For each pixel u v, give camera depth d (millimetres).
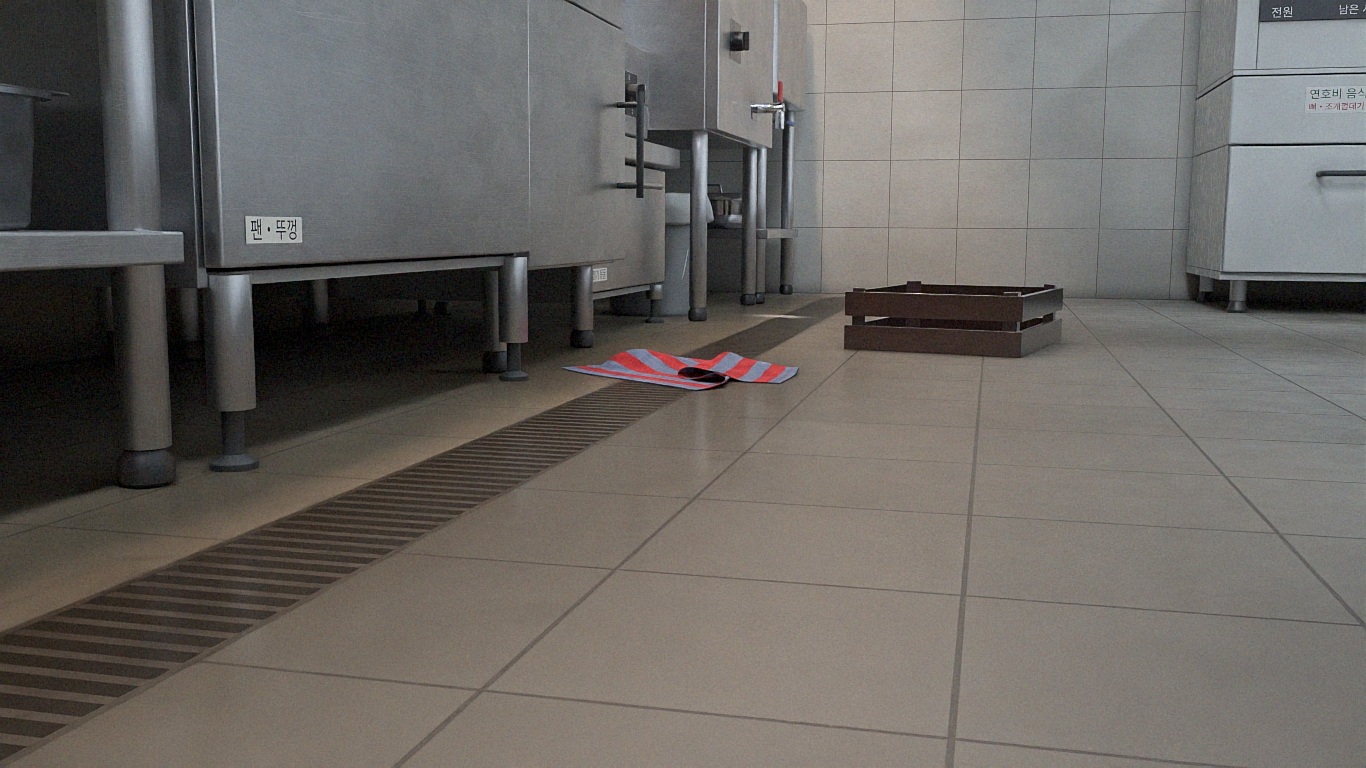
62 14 987
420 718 510
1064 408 1402
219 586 711
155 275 939
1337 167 2896
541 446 1149
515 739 490
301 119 1087
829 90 3732
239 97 997
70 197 1006
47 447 1123
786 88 3331
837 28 3705
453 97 1388
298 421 1280
